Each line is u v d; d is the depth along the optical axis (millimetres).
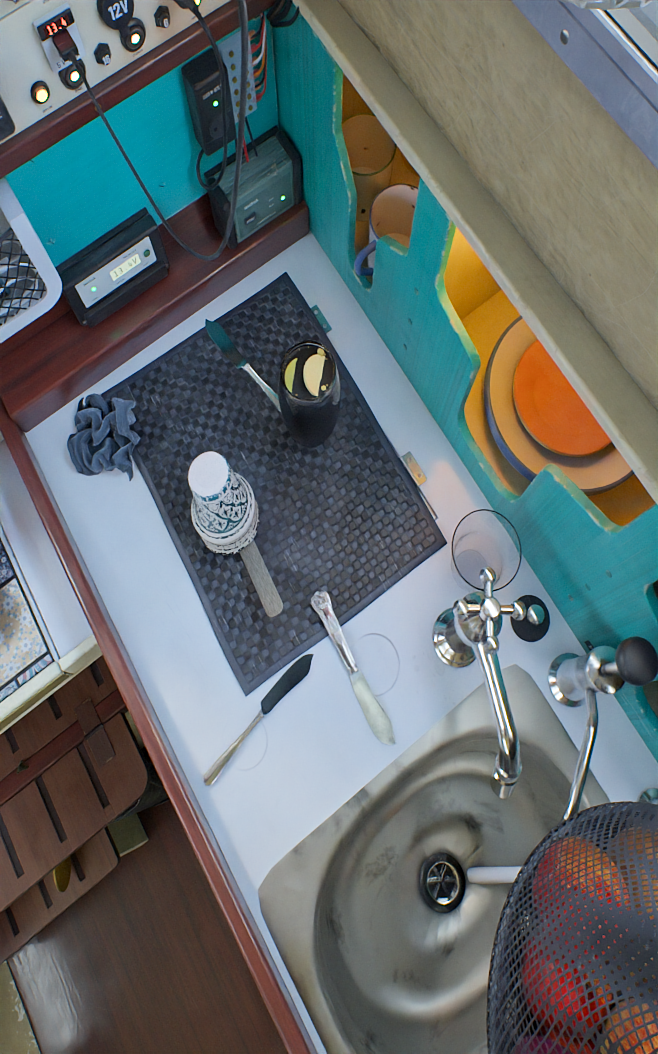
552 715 739
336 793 724
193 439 830
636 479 785
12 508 852
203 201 840
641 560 565
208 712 749
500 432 769
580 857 468
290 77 732
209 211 860
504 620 768
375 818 846
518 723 738
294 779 729
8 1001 1457
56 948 1482
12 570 832
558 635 763
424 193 598
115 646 737
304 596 777
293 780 729
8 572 831
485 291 822
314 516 801
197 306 871
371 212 795
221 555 792
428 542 790
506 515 773
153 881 1513
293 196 853
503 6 421
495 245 556
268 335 865
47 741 1064
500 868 795
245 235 850
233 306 881
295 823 717
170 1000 1451
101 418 824
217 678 758
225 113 661
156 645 769
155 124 709
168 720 747
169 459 823
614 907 361
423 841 846
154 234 782
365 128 848
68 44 556
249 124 792
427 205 603
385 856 842
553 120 433
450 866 836
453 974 806
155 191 777
